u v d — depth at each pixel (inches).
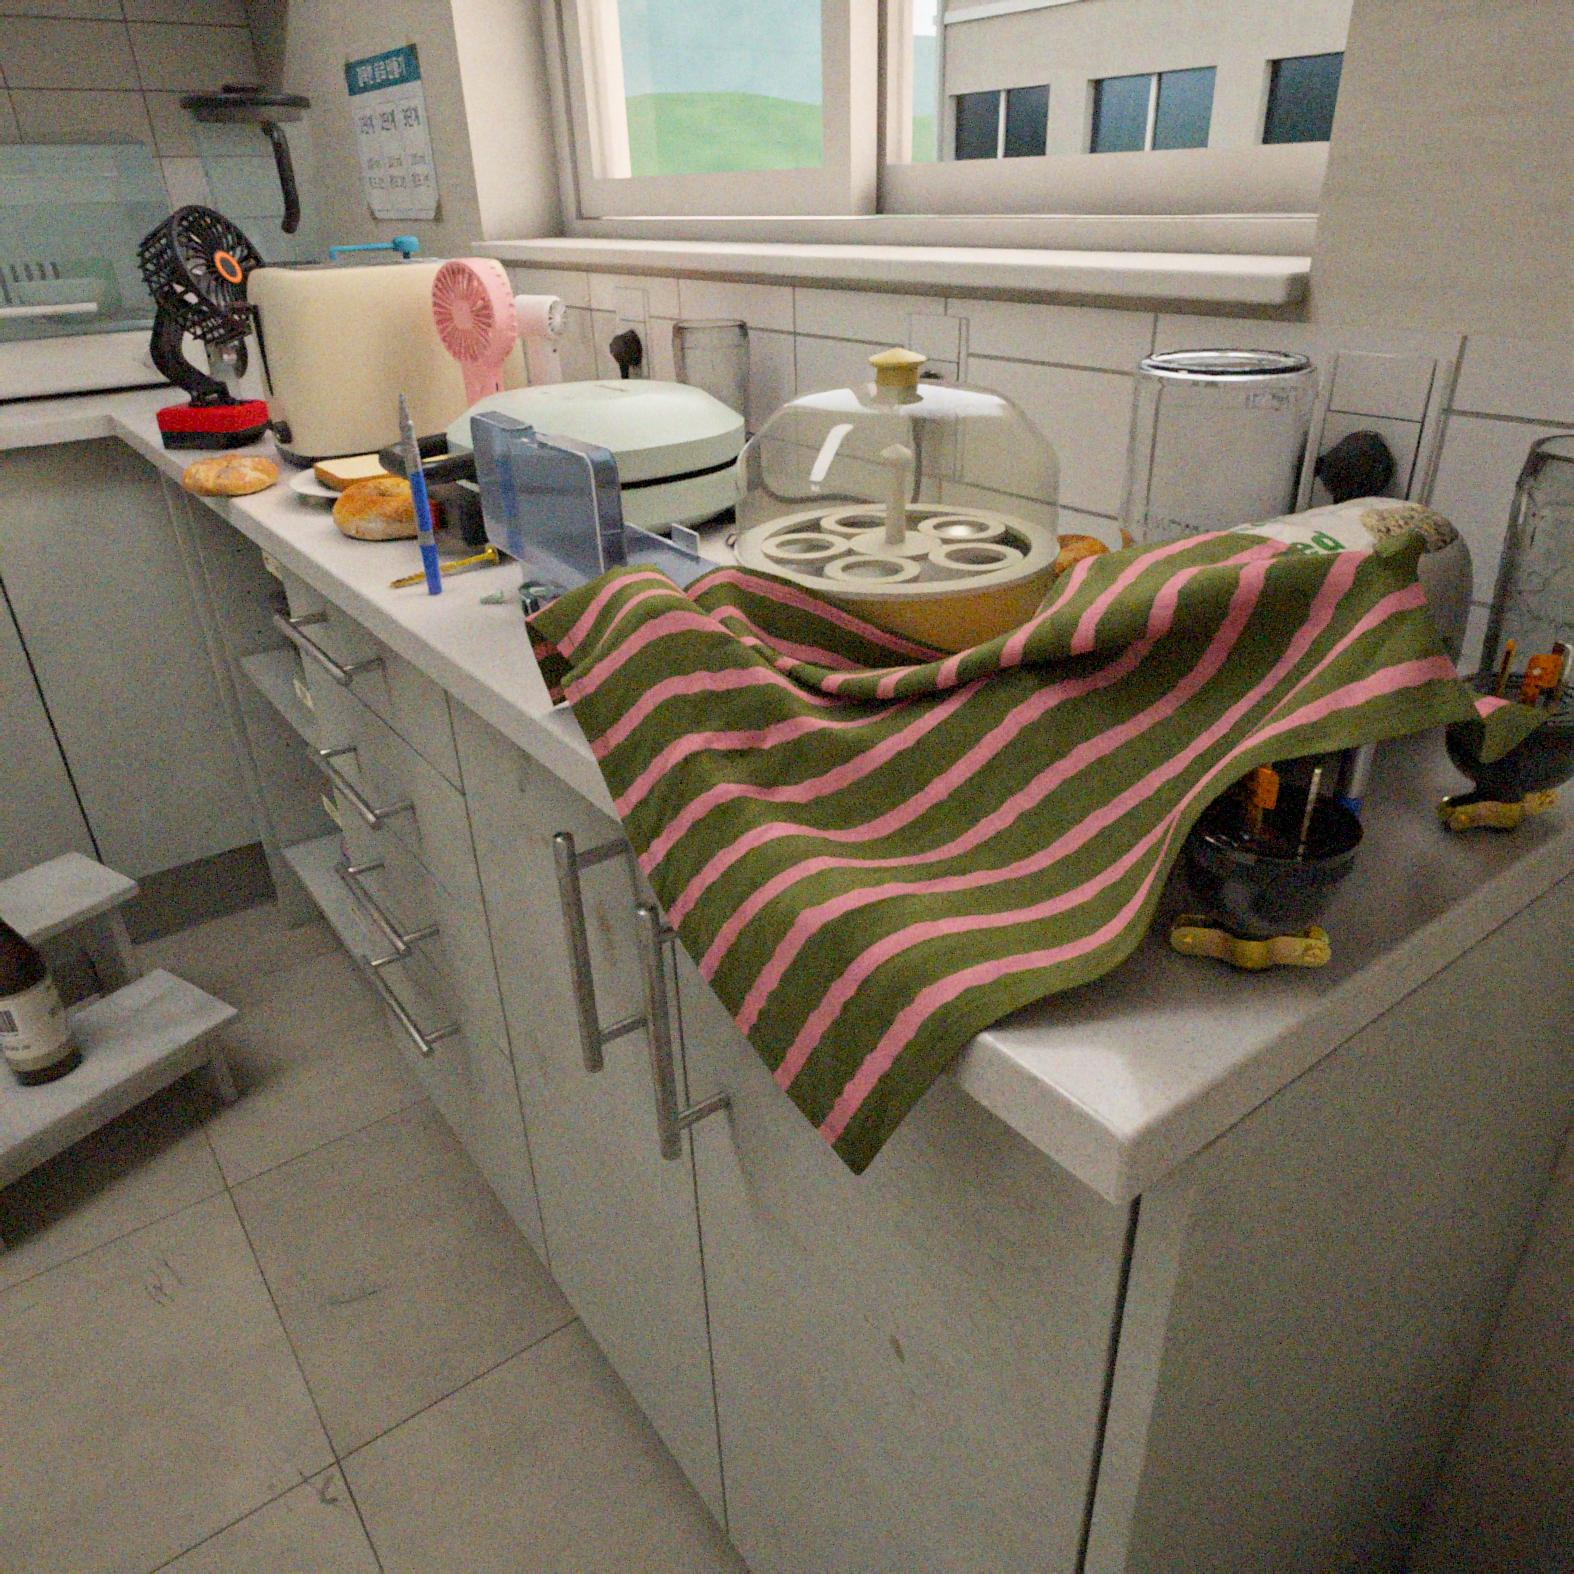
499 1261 53.65
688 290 46.43
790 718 20.06
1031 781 18.48
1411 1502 32.51
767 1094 24.37
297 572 38.02
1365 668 15.07
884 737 19.63
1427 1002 17.79
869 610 23.20
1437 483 25.49
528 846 32.19
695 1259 31.19
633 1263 36.01
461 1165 59.05
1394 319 25.42
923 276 35.22
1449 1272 25.20
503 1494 44.00
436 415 48.57
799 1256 25.54
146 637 68.98
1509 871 18.05
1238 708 17.27
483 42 57.24
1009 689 18.94
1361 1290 21.41
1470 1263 26.14
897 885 17.46
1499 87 22.58
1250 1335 18.39
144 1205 57.27
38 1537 43.06
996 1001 15.09
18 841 68.74
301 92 75.64
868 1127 17.13
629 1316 38.21
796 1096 18.53
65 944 74.86
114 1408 47.61
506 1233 55.09
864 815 19.57
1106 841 17.34
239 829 76.44
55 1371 49.21
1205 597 17.01
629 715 20.67
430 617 30.43
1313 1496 25.00
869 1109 16.92
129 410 63.29
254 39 79.93
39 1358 49.79
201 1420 47.03
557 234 62.76
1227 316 28.53
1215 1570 22.26
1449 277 24.29
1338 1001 15.54
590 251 50.60
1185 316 29.18
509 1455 45.36
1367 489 26.05
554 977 33.83
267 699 71.35
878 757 19.53
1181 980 15.79
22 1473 45.26
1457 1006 18.77
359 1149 60.25
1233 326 28.23
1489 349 23.87
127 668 68.95
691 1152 29.11
